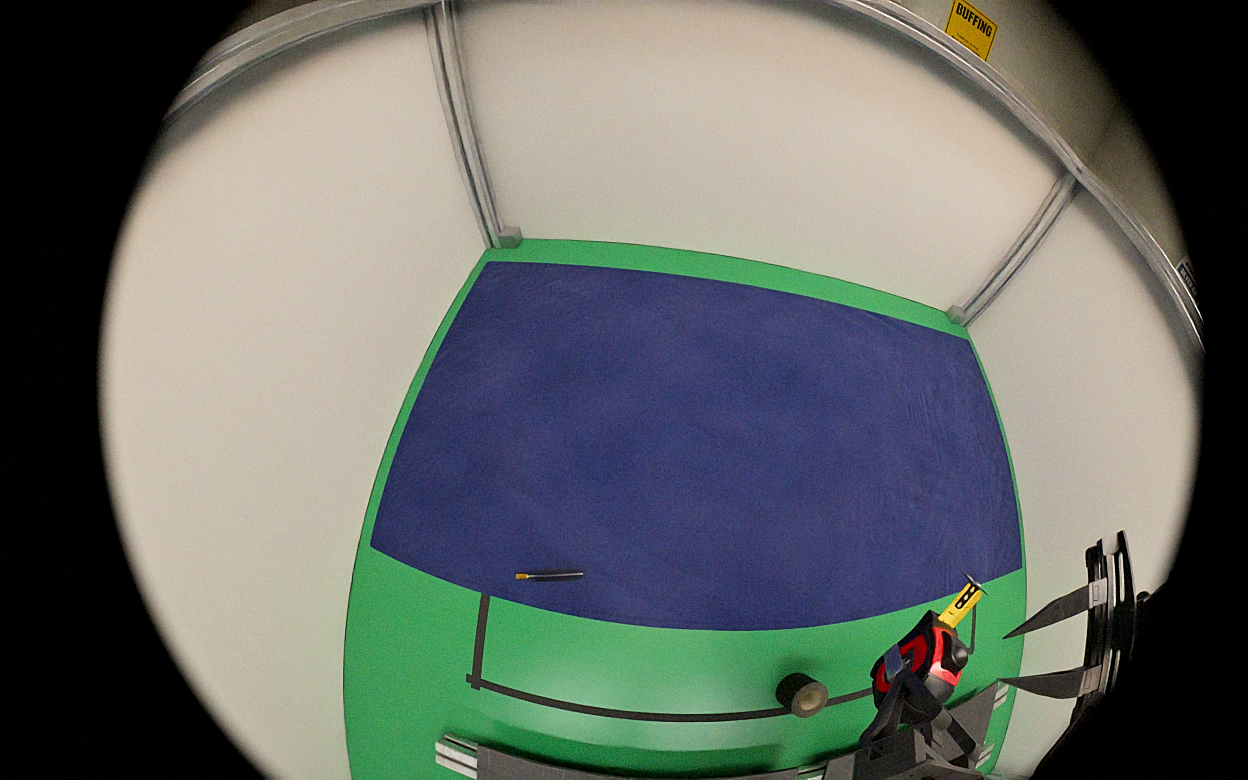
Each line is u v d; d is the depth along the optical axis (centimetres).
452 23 23.8
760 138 42.6
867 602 32.9
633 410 46.5
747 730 24.6
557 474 41.3
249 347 16.2
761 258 64.5
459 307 55.2
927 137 32.6
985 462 43.4
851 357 53.8
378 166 28.5
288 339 21.6
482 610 31.3
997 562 32.8
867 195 46.4
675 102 39.4
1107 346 19.1
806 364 52.3
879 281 62.7
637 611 33.1
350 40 12.8
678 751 23.1
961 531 36.9
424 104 31.3
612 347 51.8
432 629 28.8
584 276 59.8
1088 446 22.8
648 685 28.3
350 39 12.7
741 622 32.6
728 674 29.1
